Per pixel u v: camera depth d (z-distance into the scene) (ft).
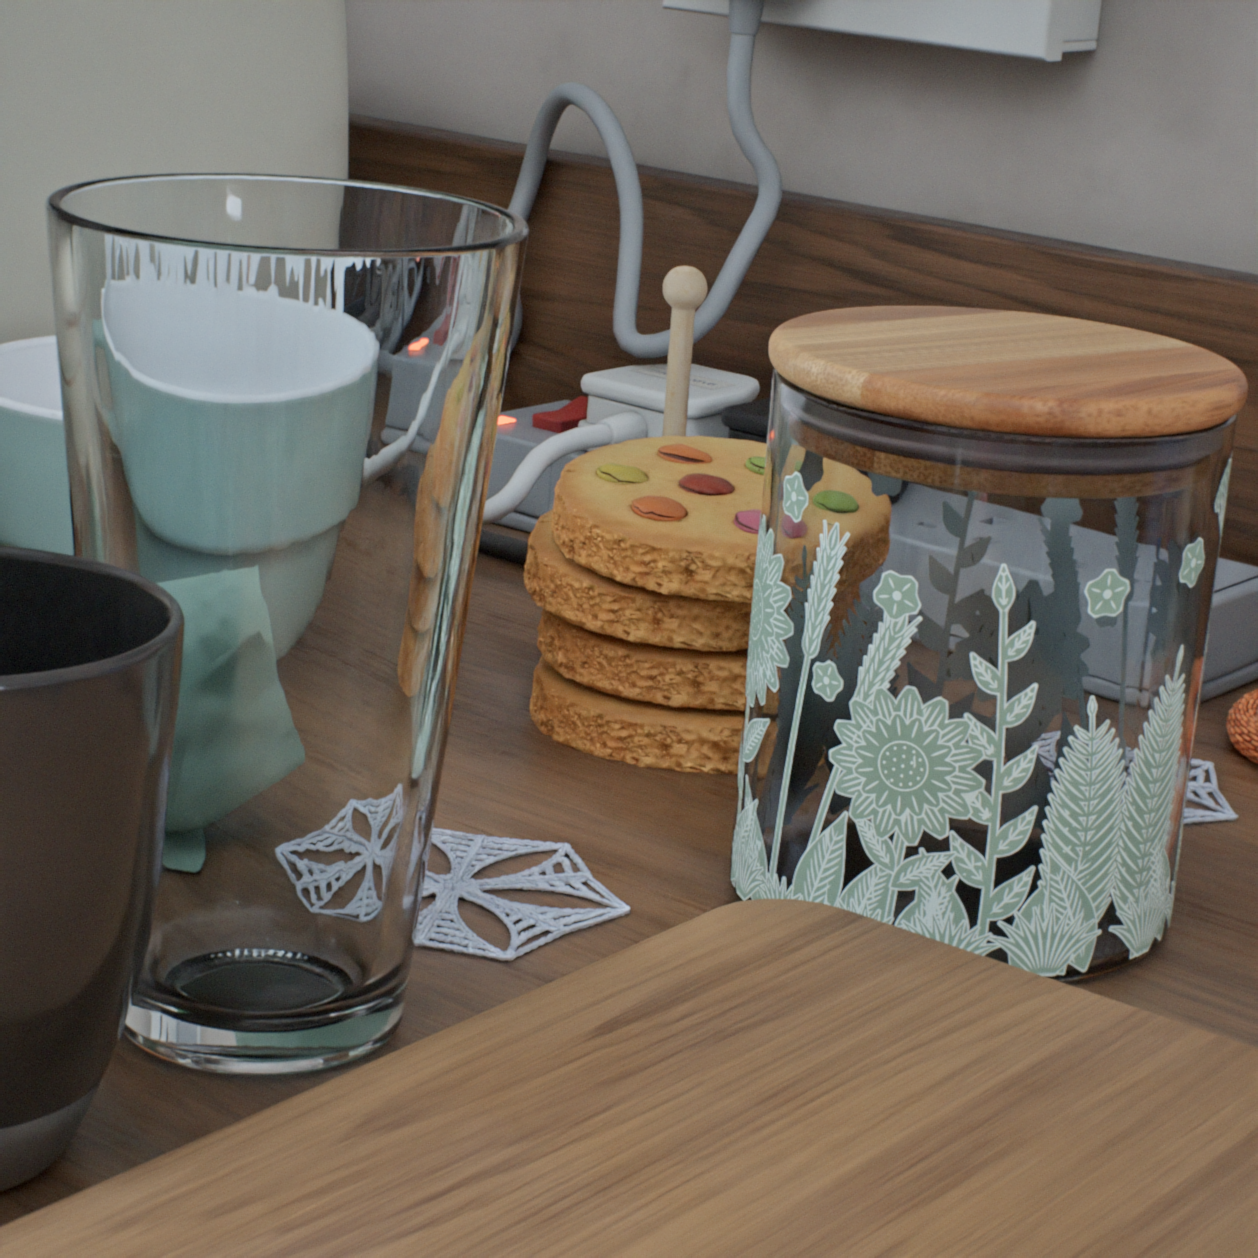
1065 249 2.950
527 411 3.249
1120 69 2.941
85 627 1.723
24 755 1.513
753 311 3.200
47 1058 1.598
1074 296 2.949
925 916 2.020
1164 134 2.923
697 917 1.956
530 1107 1.663
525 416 3.224
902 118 3.110
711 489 2.456
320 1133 1.613
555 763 2.428
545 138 3.292
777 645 2.060
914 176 3.114
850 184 3.166
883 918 2.030
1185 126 2.907
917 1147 1.649
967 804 1.993
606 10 3.329
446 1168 1.584
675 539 2.371
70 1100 1.637
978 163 3.062
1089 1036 1.813
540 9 3.389
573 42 3.367
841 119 3.158
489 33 3.443
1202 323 2.866
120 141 2.948
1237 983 2.081
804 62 3.175
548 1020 1.778
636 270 3.122
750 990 1.844
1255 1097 1.745
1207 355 2.103
